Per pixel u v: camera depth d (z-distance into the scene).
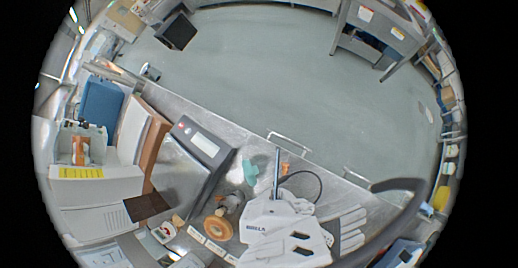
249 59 1.315
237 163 0.307
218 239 0.266
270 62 1.238
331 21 1.083
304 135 1.057
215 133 0.335
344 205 0.219
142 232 1.453
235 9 1.566
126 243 0.241
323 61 1.077
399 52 0.407
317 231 0.058
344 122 0.962
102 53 3.571
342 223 0.182
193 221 0.322
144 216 0.230
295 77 1.143
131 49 3.063
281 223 0.083
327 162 0.967
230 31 1.481
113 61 4.484
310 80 1.097
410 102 0.685
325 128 1.010
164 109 0.414
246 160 0.259
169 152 0.295
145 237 1.544
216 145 0.290
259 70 1.260
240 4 1.565
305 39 1.159
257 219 0.087
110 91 0.393
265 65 1.249
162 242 0.279
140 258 0.224
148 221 0.391
